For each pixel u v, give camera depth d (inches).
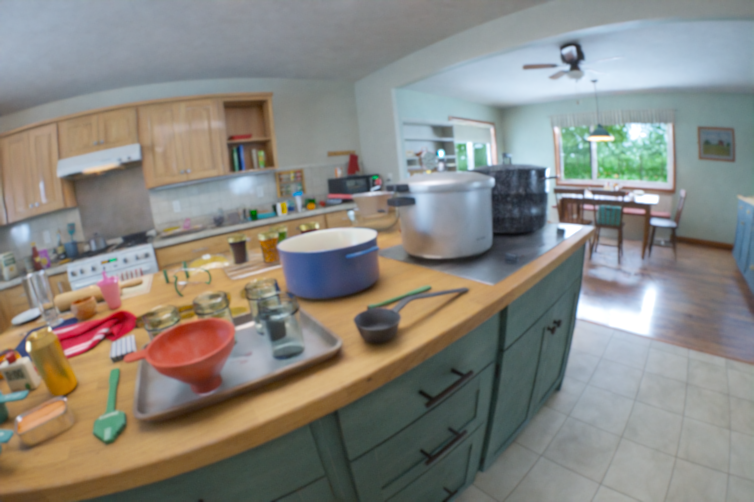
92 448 8.88
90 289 28.66
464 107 191.15
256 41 77.55
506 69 121.69
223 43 73.29
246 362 17.76
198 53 74.91
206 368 12.92
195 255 87.41
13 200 52.72
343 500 19.38
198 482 11.60
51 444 8.03
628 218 145.61
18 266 61.73
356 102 140.96
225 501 12.57
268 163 119.78
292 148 125.93
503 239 41.38
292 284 27.48
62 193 64.89
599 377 52.07
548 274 33.57
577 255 41.45
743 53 39.34
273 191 123.62
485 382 27.58
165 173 86.47
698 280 78.71
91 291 28.61
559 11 56.68
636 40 66.13
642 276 95.48
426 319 21.76
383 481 21.16
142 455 9.41
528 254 33.29
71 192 71.30
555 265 31.77
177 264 84.10
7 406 9.07
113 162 70.84
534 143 204.31
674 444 28.08
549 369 43.13
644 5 37.94
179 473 10.00
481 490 34.73
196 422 12.19
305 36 80.72
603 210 117.45
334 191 132.26
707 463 20.66
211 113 92.27
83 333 20.48
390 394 19.20
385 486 21.24
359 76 129.08
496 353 29.51
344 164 142.34
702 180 108.80
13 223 57.82
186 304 26.82
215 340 16.74
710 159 100.79
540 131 197.35
